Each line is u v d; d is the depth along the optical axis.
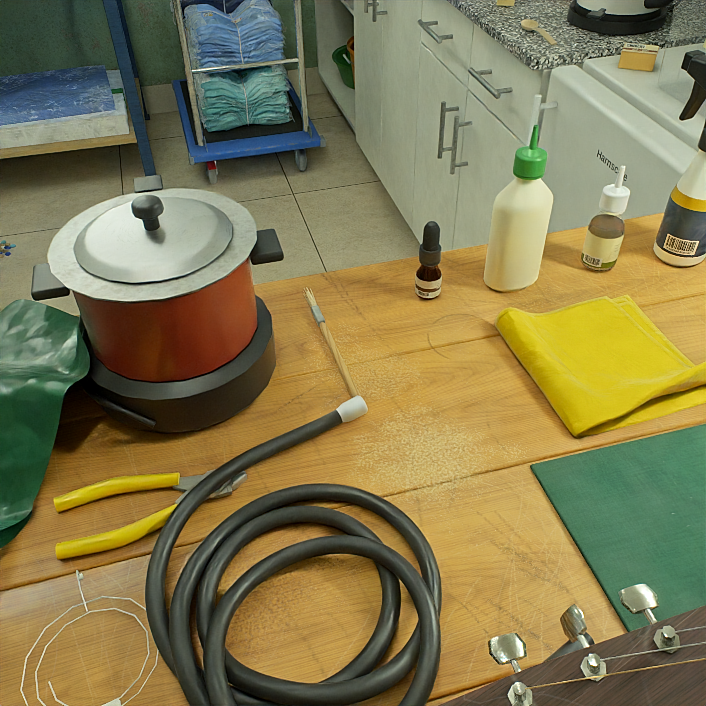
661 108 1.098
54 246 0.543
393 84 2.130
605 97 1.143
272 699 0.414
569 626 0.380
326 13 3.032
